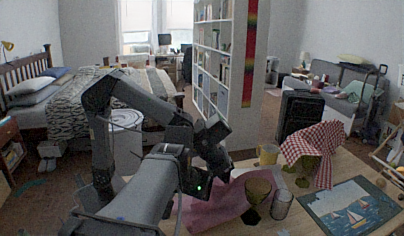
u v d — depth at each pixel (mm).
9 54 2029
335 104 2961
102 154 578
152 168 288
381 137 2495
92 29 3872
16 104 1826
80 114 1990
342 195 725
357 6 3105
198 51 3248
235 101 2144
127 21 4208
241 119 2250
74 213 166
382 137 2476
